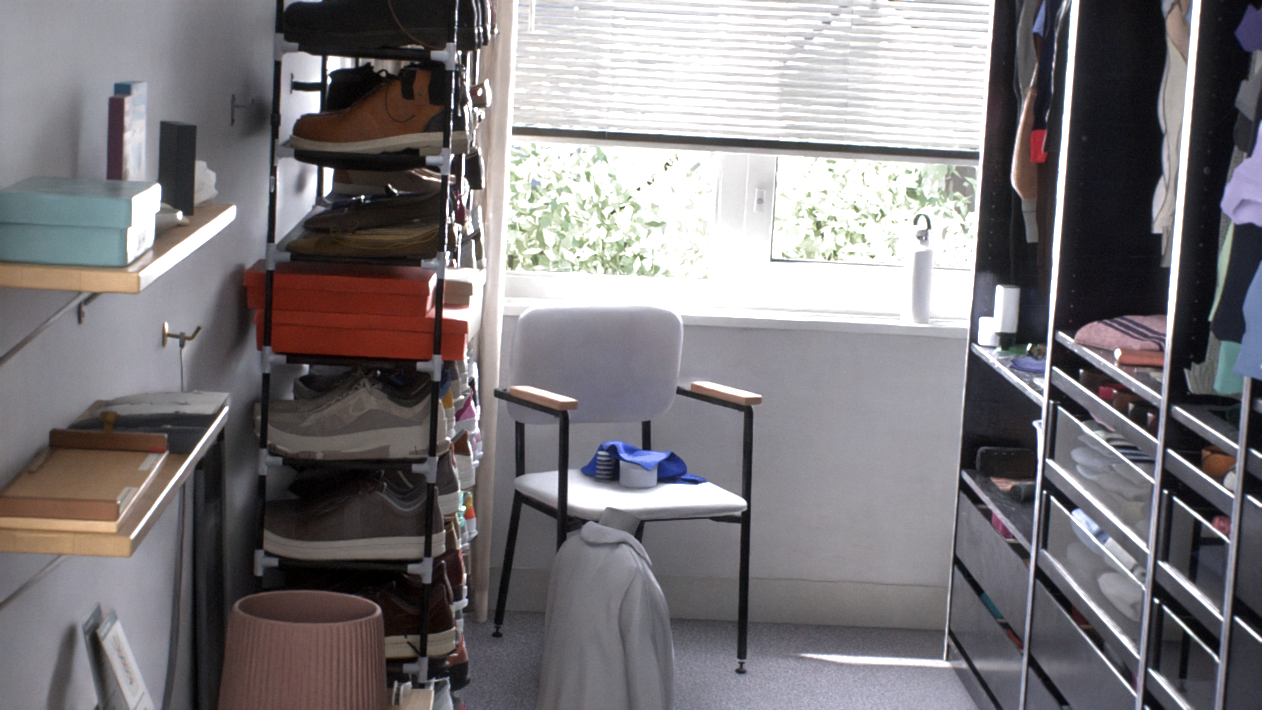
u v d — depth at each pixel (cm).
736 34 679.4
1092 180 547.8
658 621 423.4
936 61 673.1
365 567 423.6
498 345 662.5
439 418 427.1
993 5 641.8
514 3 650.5
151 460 246.4
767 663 651.7
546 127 671.5
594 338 649.4
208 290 386.4
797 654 662.4
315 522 426.2
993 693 598.8
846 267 687.1
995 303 651.8
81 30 265.8
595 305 649.0
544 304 642.7
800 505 692.3
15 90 233.0
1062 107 585.3
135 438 250.1
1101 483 515.7
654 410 663.3
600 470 630.7
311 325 421.9
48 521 218.0
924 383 689.2
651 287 687.5
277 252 416.3
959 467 657.1
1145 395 470.2
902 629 695.6
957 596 652.5
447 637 431.9
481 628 670.9
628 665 419.5
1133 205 548.8
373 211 437.4
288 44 411.8
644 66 671.3
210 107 377.7
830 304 689.9
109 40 283.8
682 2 669.1
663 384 661.2
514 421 686.3
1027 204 635.9
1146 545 463.1
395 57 428.1
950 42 673.1
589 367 650.9
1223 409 448.8
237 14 406.5
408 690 416.9
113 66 287.4
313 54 419.8
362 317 422.2
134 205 216.9
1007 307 633.9
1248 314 389.5
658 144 672.8
